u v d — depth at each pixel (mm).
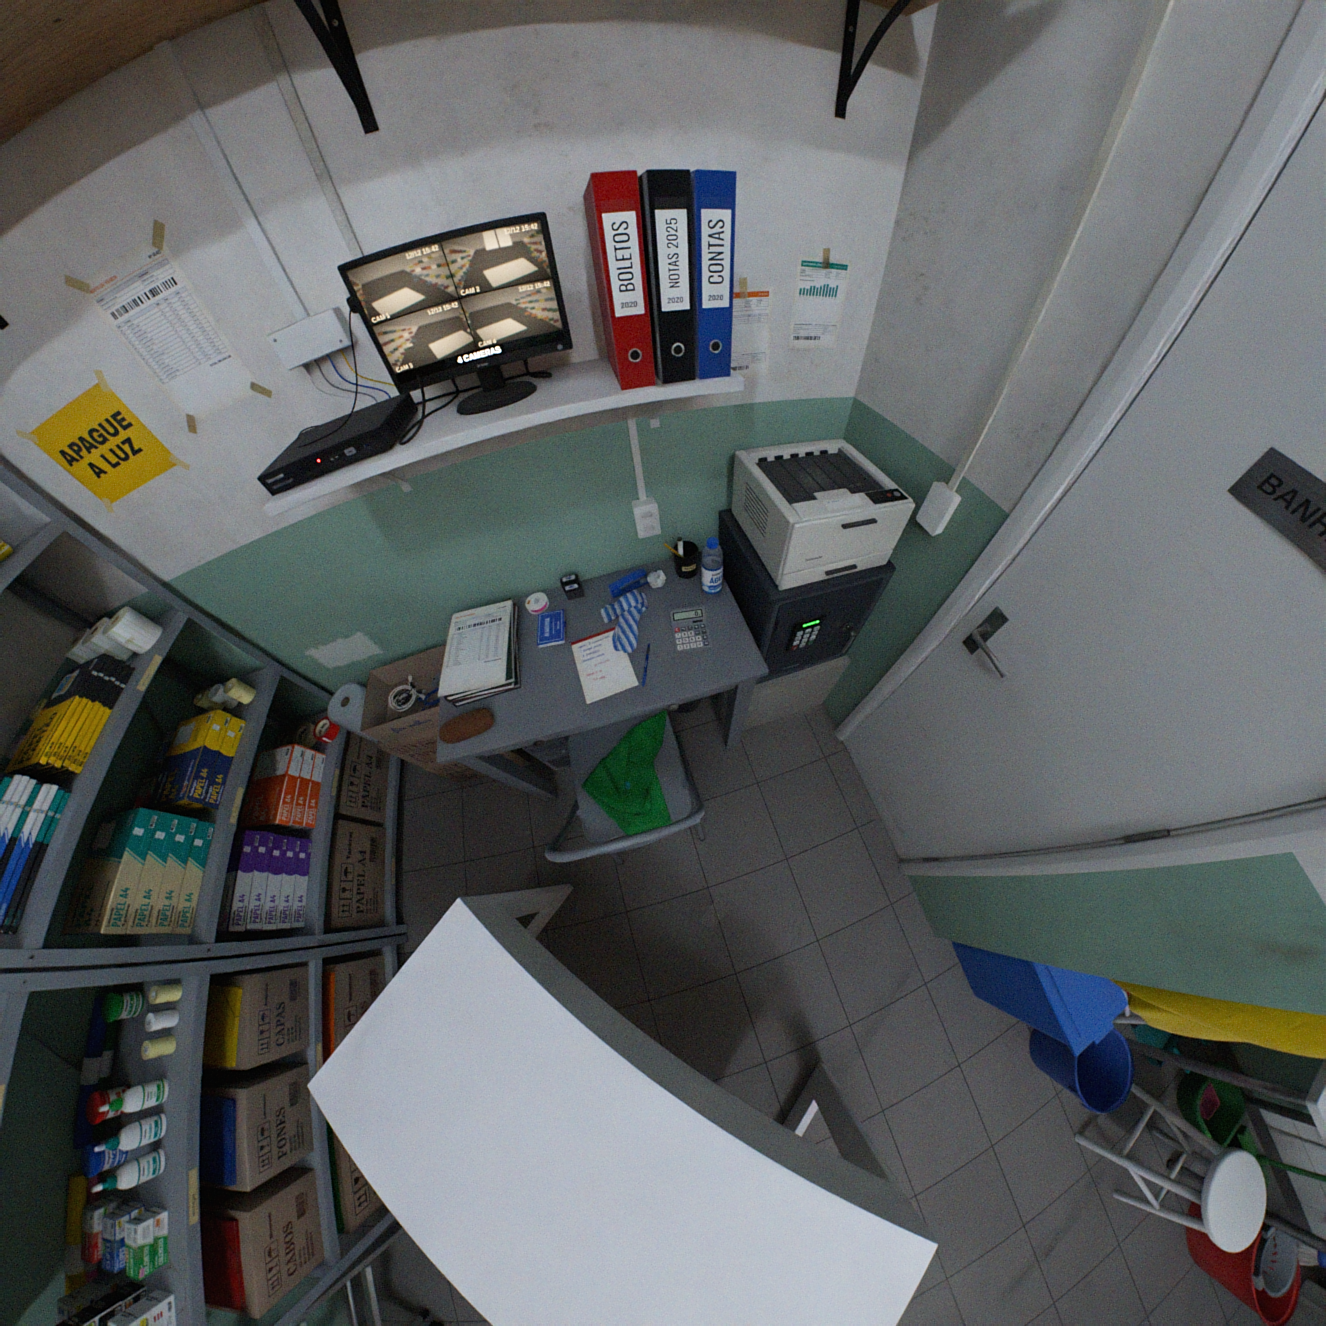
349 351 482
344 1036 668
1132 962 409
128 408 330
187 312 300
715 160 428
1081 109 199
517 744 872
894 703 1143
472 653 942
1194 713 335
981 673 760
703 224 366
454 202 377
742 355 757
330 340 435
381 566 875
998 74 244
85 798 323
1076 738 539
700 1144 387
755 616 1048
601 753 1140
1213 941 284
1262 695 249
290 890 757
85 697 378
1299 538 192
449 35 203
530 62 259
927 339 625
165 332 298
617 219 338
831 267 623
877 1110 759
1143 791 415
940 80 311
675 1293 228
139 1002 320
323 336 425
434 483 764
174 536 534
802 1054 897
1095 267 297
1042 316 398
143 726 624
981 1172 576
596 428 807
